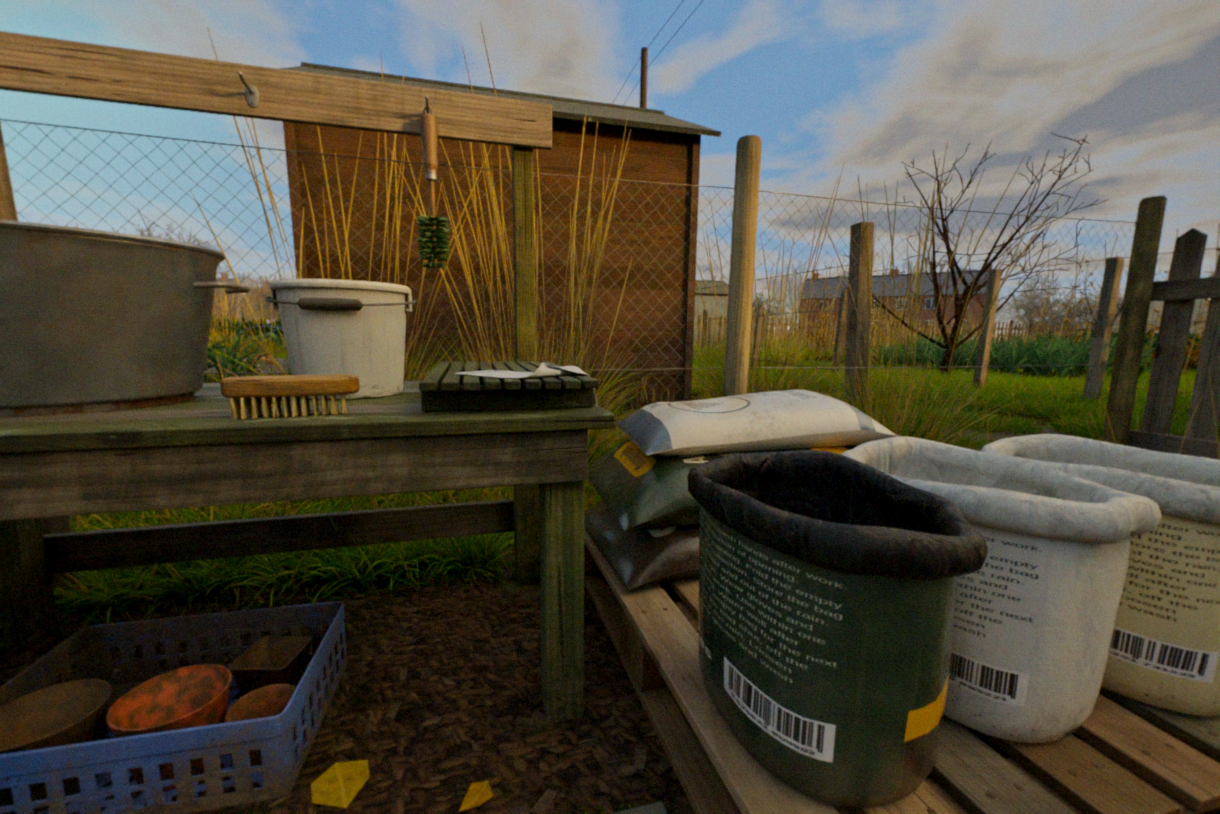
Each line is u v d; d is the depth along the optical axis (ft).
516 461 2.375
